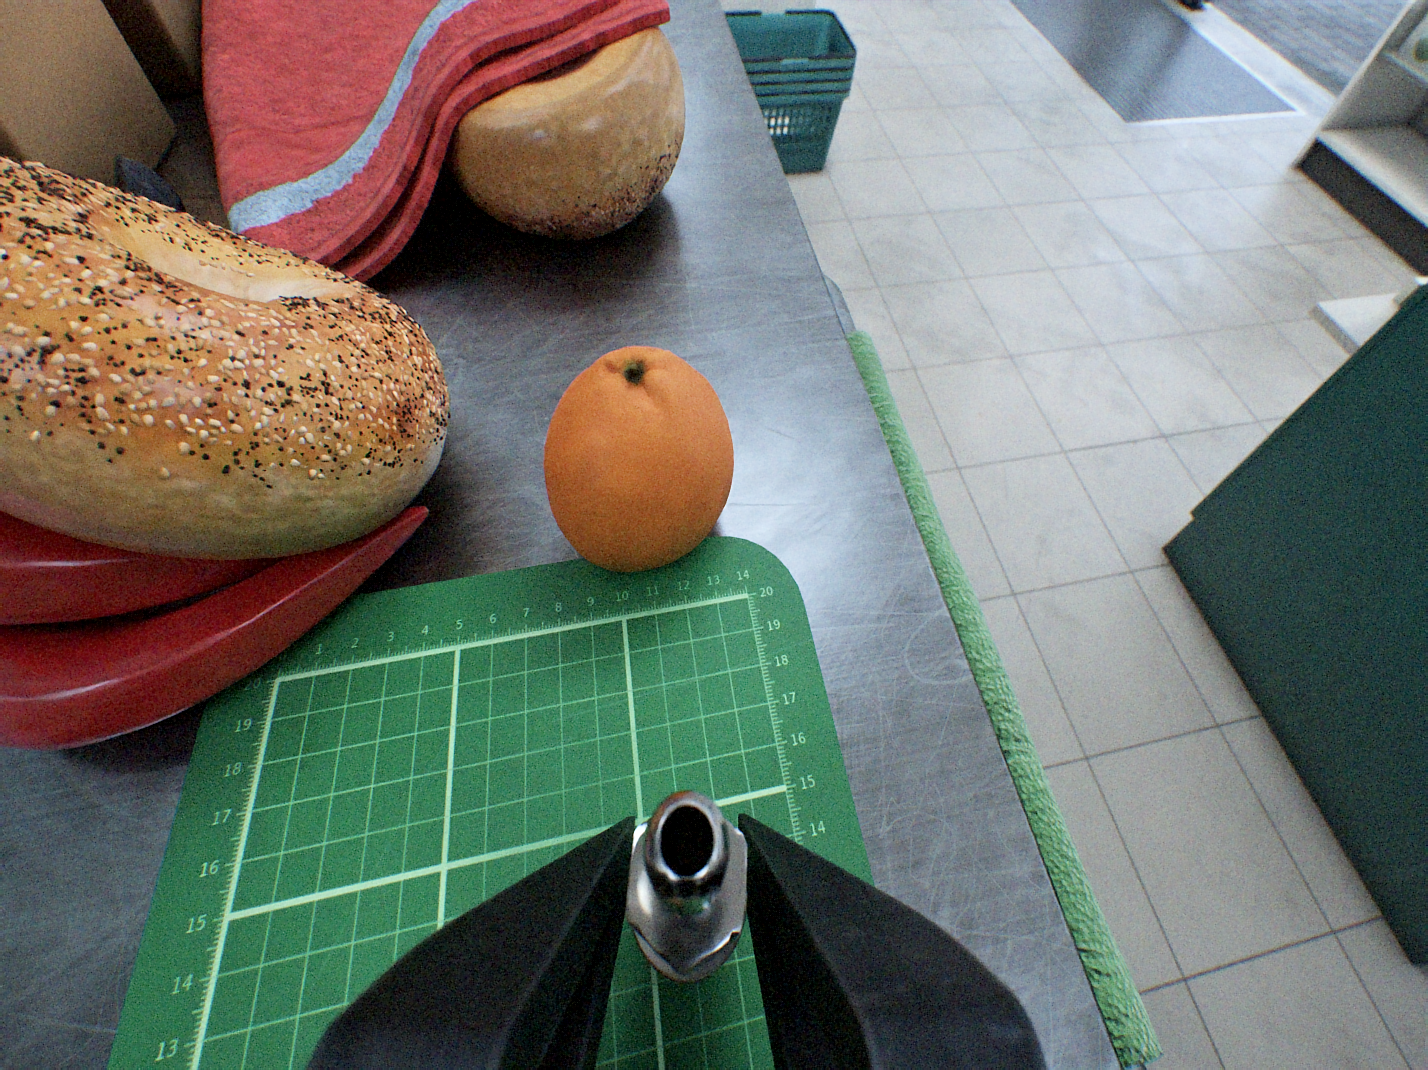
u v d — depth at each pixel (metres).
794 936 0.087
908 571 0.191
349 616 0.171
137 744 0.154
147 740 0.154
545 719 0.159
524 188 0.232
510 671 0.165
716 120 0.328
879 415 0.341
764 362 0.235
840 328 0.248
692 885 0.070
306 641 0.167
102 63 0.253
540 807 0.148
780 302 0.254
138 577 0.140
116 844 0.142
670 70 0.246
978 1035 0.061
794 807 0.151
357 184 0.246
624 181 0.239
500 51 0.238
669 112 0.245
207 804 0.145
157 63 0.301
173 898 0.135
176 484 0.117
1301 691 1.063
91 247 0.115
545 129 0.222
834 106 1.853
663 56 0.243
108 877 0.139
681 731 0.159
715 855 0.071
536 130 0.222
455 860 0.142
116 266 0.115
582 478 0.150
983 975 0.068
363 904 0.136
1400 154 2.038
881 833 0.152
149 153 0.274
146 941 0.131
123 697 0.139
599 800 0.150
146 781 0.150
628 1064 0.125
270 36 0.311
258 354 0.123
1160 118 2.342
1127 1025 0.203
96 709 0.137
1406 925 0.946
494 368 0.226
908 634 0.180
